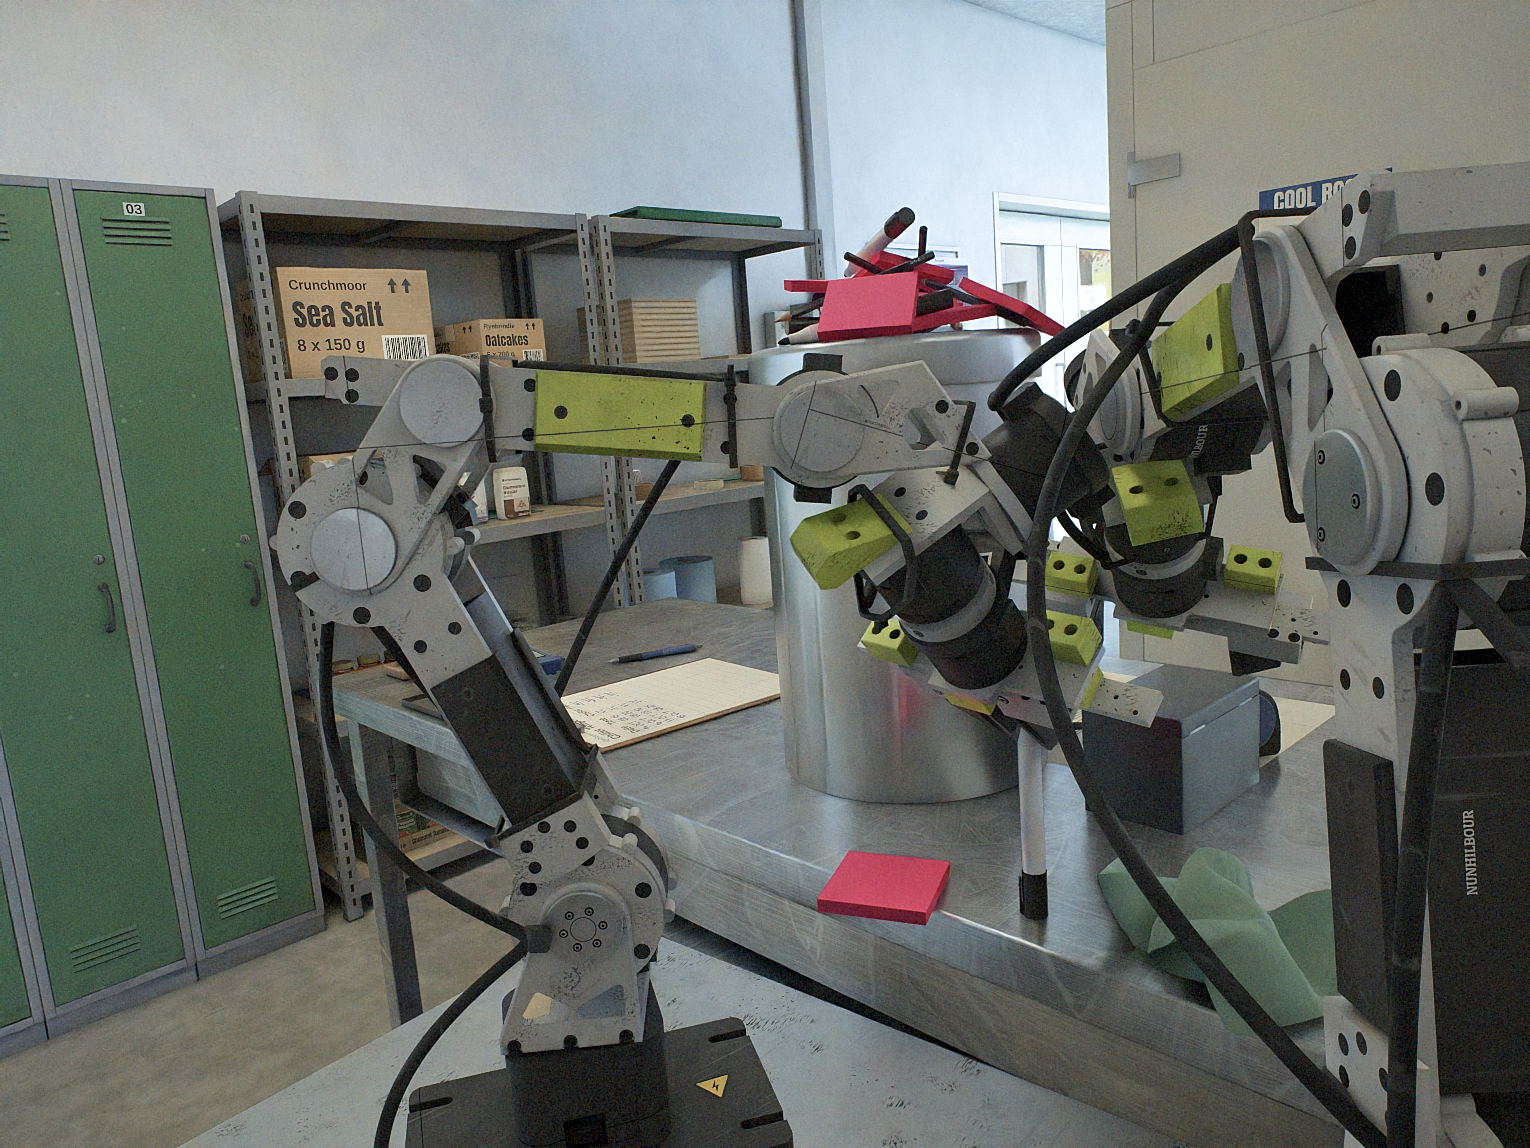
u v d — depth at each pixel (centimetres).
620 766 106.3
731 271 405.0
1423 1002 31.4
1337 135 253.3
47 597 223.5
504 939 258.5
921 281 101.9
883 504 56.0
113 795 234.4
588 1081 57.3
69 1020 232.3
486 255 335.2
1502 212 30.3
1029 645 61.9
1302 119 258.1
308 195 297.0
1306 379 33.9
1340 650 34.3
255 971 252.4
